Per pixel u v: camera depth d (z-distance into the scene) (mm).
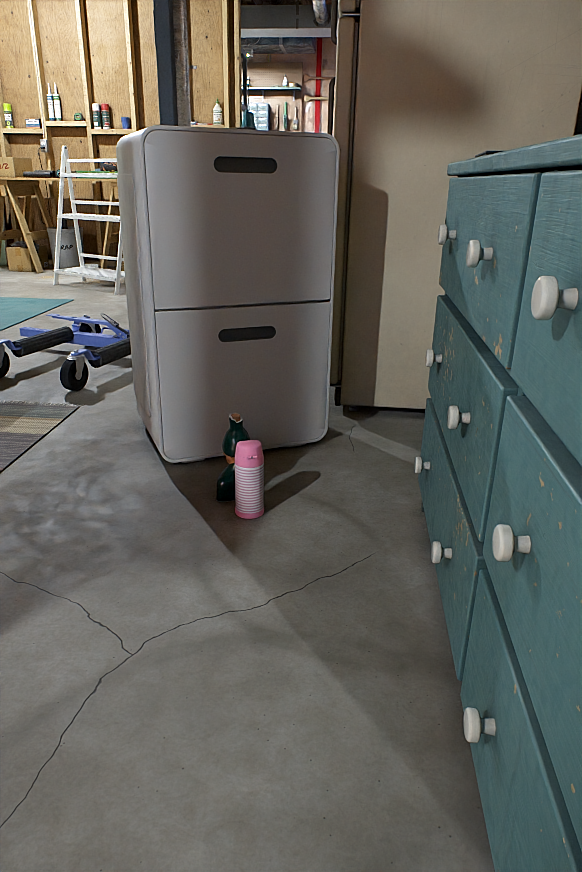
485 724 681
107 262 5803
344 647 1093
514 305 699
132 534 1430
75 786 835
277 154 1569
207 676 1024
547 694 520
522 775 575
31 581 1257
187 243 1562
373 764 874
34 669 1032
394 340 2084
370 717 951
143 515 1512
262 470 1477
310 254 1699
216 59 5161
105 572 1290
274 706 968
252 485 1469
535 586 568
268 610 1184
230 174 1543
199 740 907
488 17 1720
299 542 1409
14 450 1845
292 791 833
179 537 1421
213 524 1477
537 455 583
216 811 805
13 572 1285
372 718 949
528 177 668
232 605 1196
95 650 1076
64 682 1007
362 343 2099
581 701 449
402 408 2263
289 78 7545
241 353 1723
